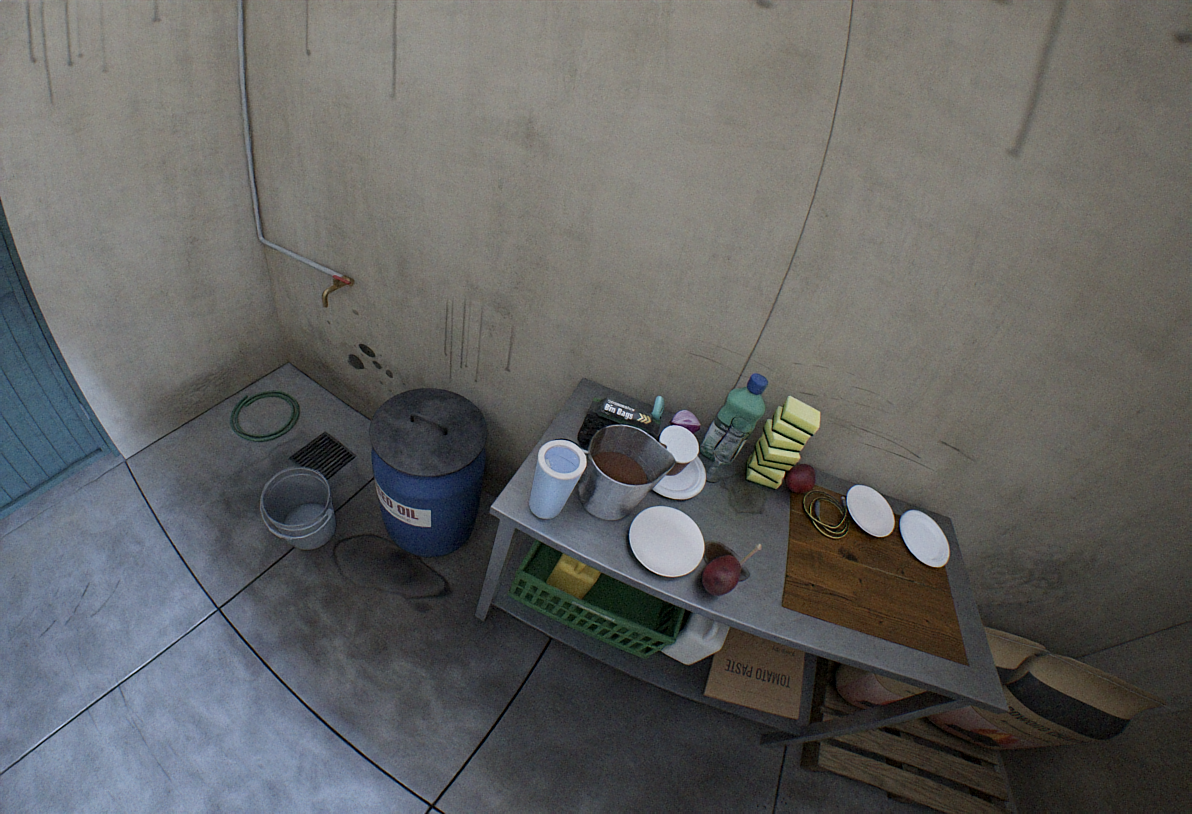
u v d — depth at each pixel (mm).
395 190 1294
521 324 1207
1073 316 293
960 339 486
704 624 783
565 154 927
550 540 696
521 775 676
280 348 2286
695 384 943
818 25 496
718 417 818
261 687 853
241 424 1895
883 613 409
